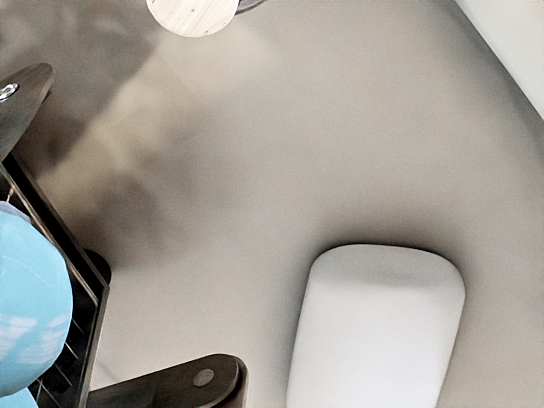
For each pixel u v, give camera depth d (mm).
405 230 316
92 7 275
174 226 317
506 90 287
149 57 284
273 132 297
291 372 331
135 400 288
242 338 343
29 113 212
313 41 280
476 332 340
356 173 305
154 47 282
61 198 312
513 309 334
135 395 289
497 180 305
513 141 297
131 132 298
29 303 64
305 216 314
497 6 230
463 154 300
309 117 294
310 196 310
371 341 310
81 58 285
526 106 290
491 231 316
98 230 319
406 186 307
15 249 65
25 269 64
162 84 289
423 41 280
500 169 303
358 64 284
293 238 319
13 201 288
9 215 69
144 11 276
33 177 307
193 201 312
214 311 336
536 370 349
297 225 316
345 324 307
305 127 296
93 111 294
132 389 290
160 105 293
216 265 325
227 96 291
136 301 335
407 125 295
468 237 317
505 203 310
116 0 274
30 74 232
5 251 64
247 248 321
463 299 308
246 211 313
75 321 307
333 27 278
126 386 293
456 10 274
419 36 279
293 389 331
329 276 304
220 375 278
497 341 342
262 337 342
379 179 306
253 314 337
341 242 319
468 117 293
